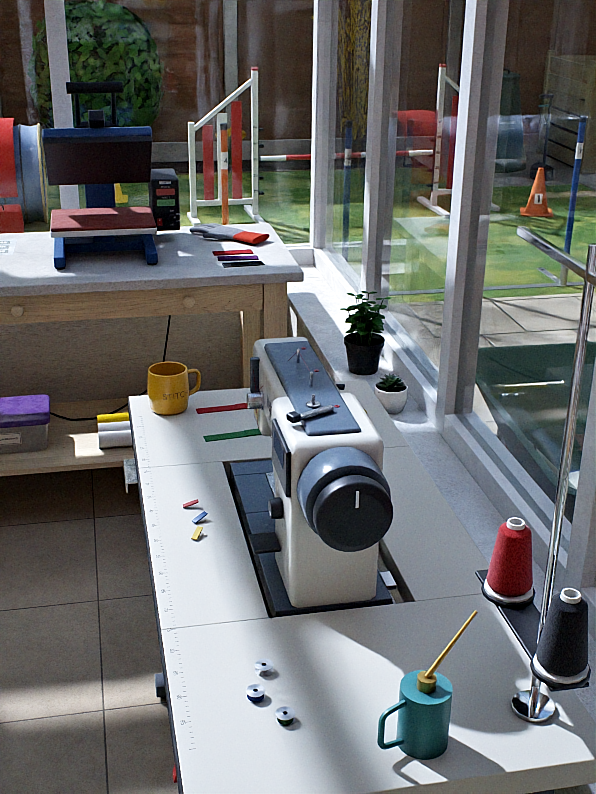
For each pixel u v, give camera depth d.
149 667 2.589
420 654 1.446
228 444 2.035
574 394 1.158
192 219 6.544
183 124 8.251
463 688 1.382
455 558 1.671
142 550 3.080
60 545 3.099
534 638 1.311
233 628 1.495
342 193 7.391
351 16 7.936
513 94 8.001
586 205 7.152
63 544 3.105
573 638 1.205
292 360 1.703
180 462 1.963
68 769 2.270
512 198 7.317
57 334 3.500
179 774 1.235
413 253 6.011
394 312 5.062
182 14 7.919
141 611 2.803
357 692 1.372
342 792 1.211
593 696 1.611
